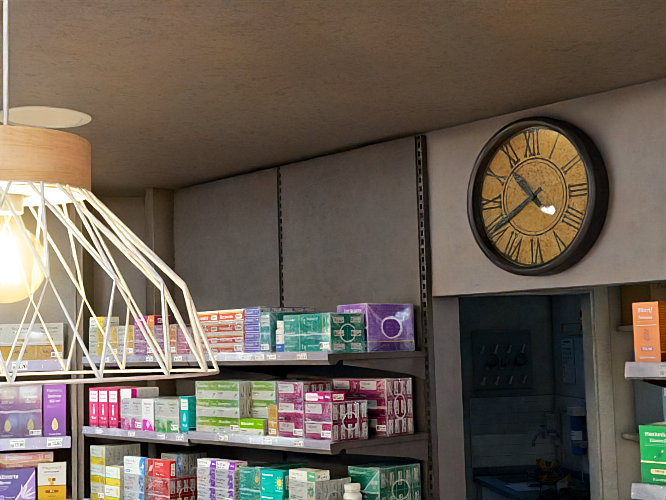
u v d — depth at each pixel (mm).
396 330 2819
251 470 2863
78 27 1901
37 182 1175
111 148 3046
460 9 1861
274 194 3387
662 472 2002
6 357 3517
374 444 2709
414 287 2913
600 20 1950
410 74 2302
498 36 2033
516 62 2228
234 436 2913
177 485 3172
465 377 7418
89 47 2028
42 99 2433
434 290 2898
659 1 1849
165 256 3809
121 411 3371
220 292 3584
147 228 3812
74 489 3512
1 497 3475
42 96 2404
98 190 3834
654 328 2025
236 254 3525
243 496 2885
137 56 2099
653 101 2418
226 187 3581
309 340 2705
